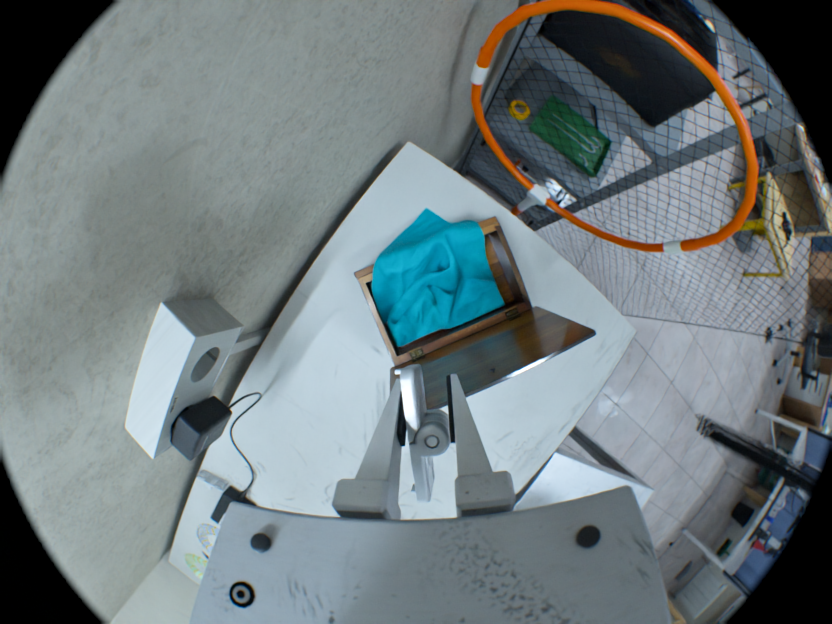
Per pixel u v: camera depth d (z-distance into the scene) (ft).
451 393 0.416
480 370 0.946
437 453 0.384
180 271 0.625
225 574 0.166
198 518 1.498
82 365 0.383
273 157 0.691
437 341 1.273
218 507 1.366
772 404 4.494
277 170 0.751
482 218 1.378
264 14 0.298
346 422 1.445
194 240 0.613
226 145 0.505
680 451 4.380
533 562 0.169
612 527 0.173
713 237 0.878
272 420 1.439
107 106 0.184
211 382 0.856
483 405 1.451
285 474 1.467
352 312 1.402
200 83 0.322
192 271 0.677
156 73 0.225
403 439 0.372
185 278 0.662
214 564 0.173
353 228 1.371
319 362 1.419
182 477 1.398
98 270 0.351
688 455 4.405
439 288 1.311
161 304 0.606
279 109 0.566
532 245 1.392
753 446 2.407
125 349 0.534
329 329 1.407
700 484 4.528
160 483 1.081
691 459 4.422
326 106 0.715
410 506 1.494
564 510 0.202
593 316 1.426
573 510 0.199
